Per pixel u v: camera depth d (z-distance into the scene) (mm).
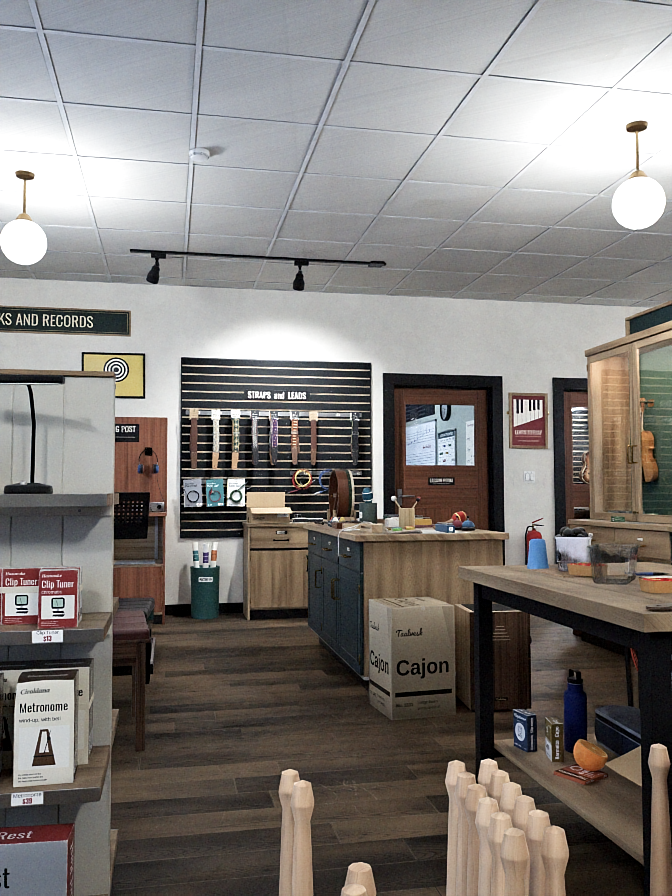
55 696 1676
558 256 6426
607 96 3815
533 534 7662
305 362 7456
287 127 4137
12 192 5010
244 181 4855
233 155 4479
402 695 3834
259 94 3794
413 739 3519
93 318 7109
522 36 3321
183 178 4805
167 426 7180
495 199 5167
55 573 1717
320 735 3582
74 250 6224
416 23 3224
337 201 5194
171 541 7154
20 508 1903
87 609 1934
